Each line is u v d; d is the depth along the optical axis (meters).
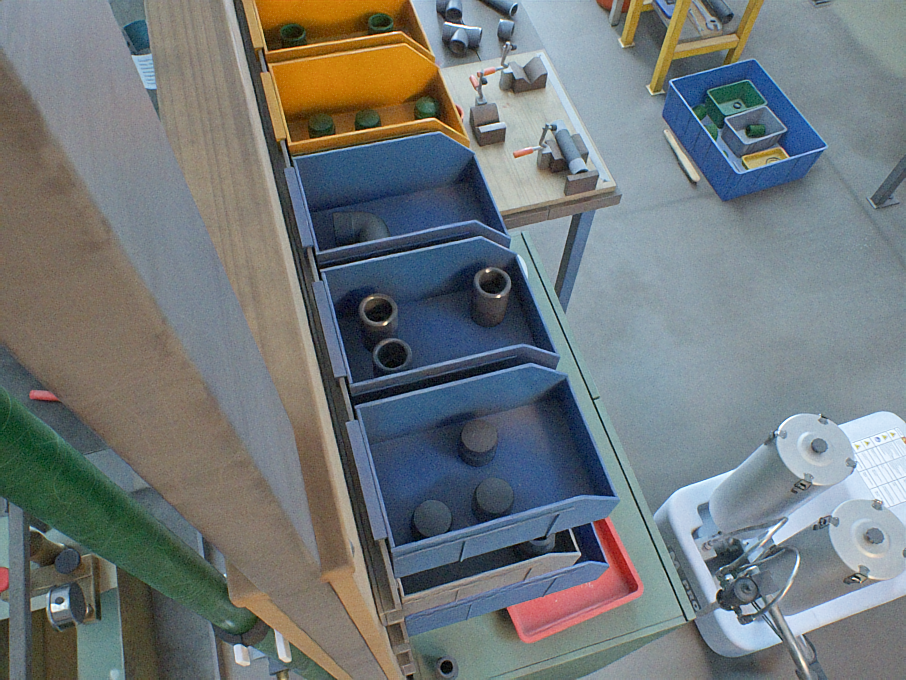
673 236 2.674
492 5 1.933
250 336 0.214
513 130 1.688
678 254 2.635
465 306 0.635
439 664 1.063
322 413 0.375
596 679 1.946
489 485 0.526
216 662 1.255
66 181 0.080
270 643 0.442
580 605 1.152
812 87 3.070
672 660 1.972
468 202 0.694
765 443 1.573
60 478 0.190
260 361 0.224
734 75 2.936
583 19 3.260
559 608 1.150
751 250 2.649
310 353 0.420
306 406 0.289
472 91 1.748
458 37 1.802
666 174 2.821
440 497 0.550
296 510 0.221
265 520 0.191
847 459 1.493
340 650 0.406
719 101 2.988
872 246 2.666
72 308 0.098
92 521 0.212
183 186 0.156
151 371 0.116
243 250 0.325
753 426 2.311
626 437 2.286
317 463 0.277
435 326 0.624
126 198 0.101
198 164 0.349
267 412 0.209
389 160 0.650
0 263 0.087
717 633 1.880
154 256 0.110
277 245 0.327
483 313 0.607
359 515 0.488
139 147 0.119
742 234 2.684
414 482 0.555
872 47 3.199
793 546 1.550
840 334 2.481
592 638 1.133
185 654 1.297
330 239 0.665
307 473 0.275
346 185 0.661
